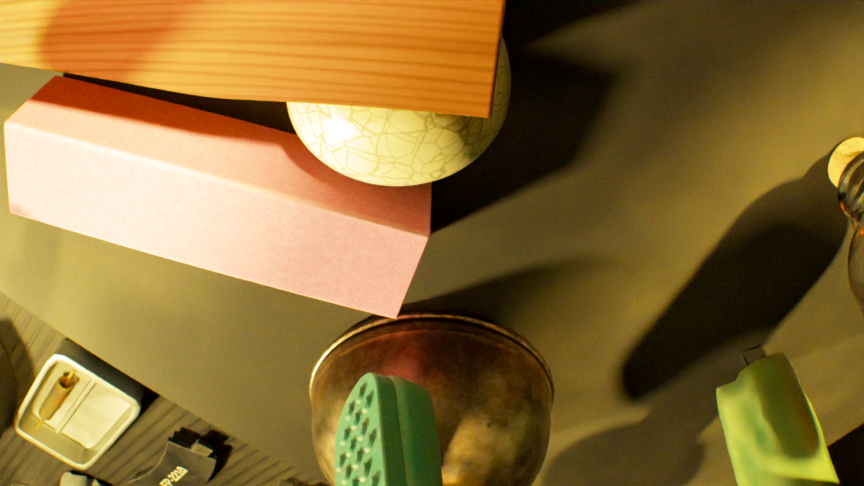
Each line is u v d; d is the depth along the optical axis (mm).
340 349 185
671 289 175
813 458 141
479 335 177
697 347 189
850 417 213
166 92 144
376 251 137
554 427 214
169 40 81
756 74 134
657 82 138
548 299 178
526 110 144
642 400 204
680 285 174
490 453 164
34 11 77
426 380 166
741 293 175
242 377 204
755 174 151
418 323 178
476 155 113
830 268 168
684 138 146
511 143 150
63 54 84
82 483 603
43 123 123
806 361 192
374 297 145
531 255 169
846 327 183
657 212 159
